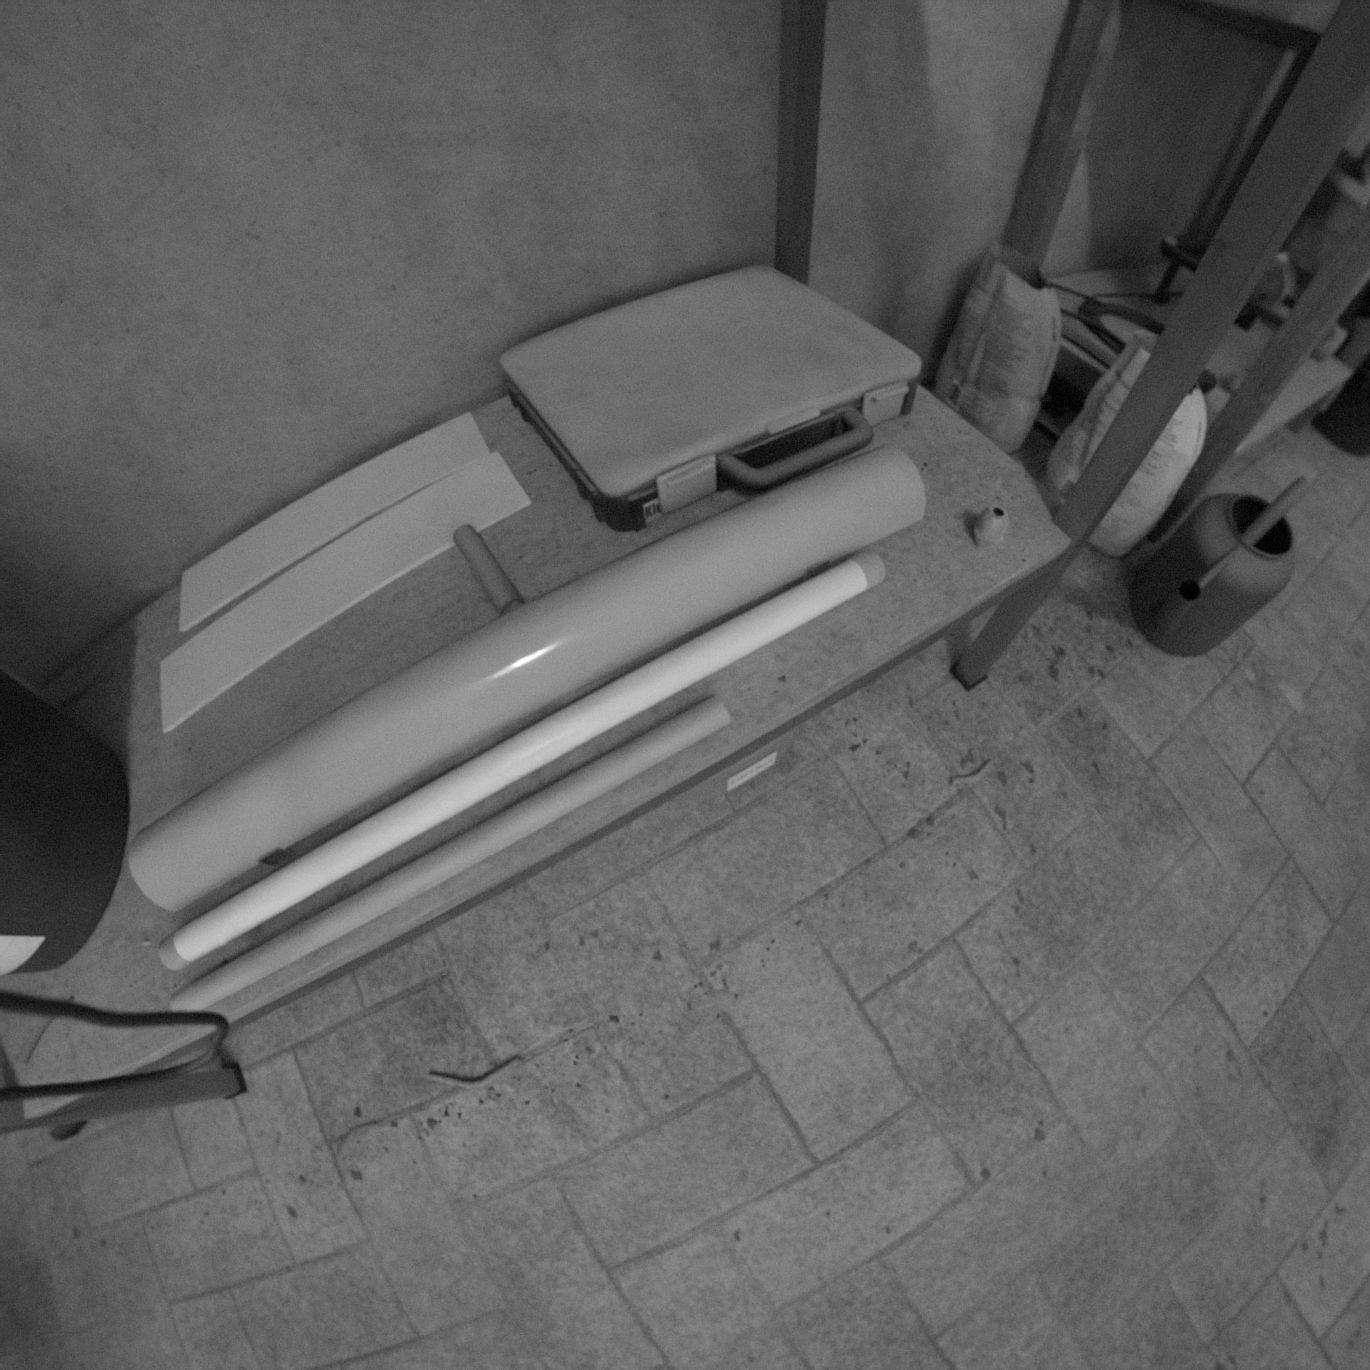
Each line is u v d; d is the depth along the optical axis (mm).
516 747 341
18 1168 431
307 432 491
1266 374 457
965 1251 400
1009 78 452
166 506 449
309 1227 435
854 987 533
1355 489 798
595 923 581
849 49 384
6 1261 370
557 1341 386
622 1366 373
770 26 345
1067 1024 489
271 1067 517
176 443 411
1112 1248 375
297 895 315
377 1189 459
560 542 442
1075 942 524
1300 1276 311
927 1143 456
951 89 451
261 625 426
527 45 297
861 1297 392
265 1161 467
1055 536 416
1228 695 627
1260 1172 374
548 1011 543
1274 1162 375
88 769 331
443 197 378
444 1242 435
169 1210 430
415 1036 534
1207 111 561
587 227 467
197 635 431
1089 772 604
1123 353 544
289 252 347
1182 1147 407
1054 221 608
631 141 406
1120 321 717
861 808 613
